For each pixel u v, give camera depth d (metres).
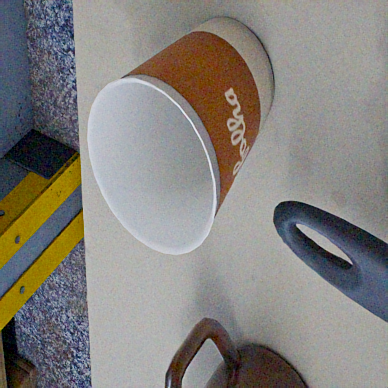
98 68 0.591
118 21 0.565
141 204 0.507
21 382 2.134
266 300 0.593
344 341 0.571
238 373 0.593
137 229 0.498
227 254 0.596
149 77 0.455
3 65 1.686
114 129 0.500
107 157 0.499
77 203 1.819
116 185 0.503
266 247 0.574
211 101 0.460
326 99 0.505
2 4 1.639
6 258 1.643
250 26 0.513
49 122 1.790
